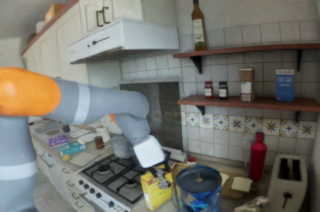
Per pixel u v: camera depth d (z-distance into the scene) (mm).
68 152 1427
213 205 608
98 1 970
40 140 1848
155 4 871
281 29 695
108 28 768
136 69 1352
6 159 315
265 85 816
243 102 774
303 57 662
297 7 619
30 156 373
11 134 360
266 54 775
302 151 749
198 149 1176
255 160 803
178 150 1209
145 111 610
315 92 660
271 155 867
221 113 1012
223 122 1017
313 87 662
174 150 1231
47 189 2223
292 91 652
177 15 1031
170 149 1253
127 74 1429
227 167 1025
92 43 846
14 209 346
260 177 816
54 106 401
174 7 1018
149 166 684
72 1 1133
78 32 1185
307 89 683
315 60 628
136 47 782
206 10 911
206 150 1138
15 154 333
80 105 468
